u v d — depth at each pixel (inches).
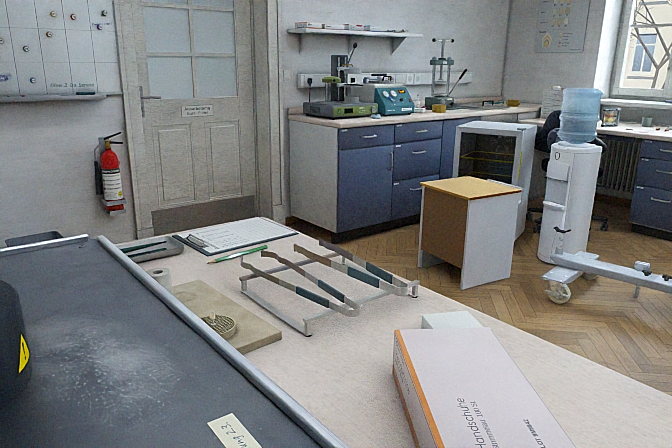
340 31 158.56
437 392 21.20
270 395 9.95
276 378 26.19
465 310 33.52
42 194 128.53
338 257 42.11
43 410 9.62
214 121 160.03
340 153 149.00
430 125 168.82
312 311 33.13
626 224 181.23
